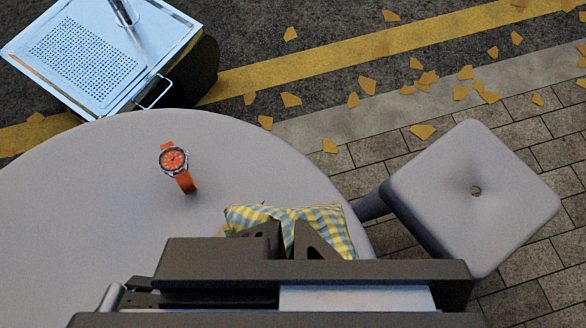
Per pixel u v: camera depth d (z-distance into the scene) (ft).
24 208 1.965
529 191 2.723
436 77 4.825
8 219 1.945
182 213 1.945
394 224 4.166
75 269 1.850
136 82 3.747
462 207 2.687
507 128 4.570
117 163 2.050
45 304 1.794
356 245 1.875
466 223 2.646
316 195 1.971
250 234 0.482
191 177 2.007
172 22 4.011
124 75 3.761
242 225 0.554
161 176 2.019
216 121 2.134
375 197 3.052
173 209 1.953
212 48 4.344
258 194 1.977
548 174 4.353
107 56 3.924
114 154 2.069
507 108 4.669
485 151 2.841
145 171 2.031
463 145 2.859
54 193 1.993
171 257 0.373
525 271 3.970
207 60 4.393
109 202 1.971
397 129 4.584
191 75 4.293
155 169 2.034
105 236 1.907
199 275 0.354
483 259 2.551
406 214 2.775
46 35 3.955
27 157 2.070
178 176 1.820
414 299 0.335
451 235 2.612
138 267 1.850
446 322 0.308
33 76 3.750
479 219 2.654
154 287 0.358
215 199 1.970
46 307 1.789
